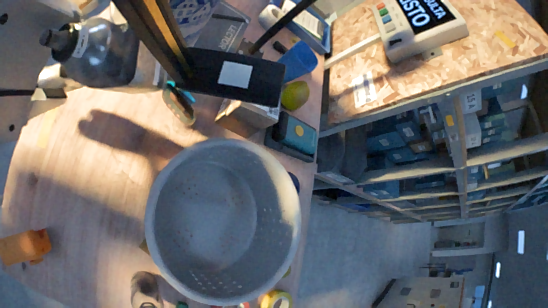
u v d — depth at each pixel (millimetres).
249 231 318
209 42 331
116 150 206
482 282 4578
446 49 302
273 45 446
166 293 203
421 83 338
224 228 290
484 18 222
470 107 336
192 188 271
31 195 101
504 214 3558
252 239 314
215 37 342
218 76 74
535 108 542
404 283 2345
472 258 3958
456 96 308
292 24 492
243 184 330
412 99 362
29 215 92
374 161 1197
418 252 4047
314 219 1705
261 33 434
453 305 1374
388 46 383
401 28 364
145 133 238
